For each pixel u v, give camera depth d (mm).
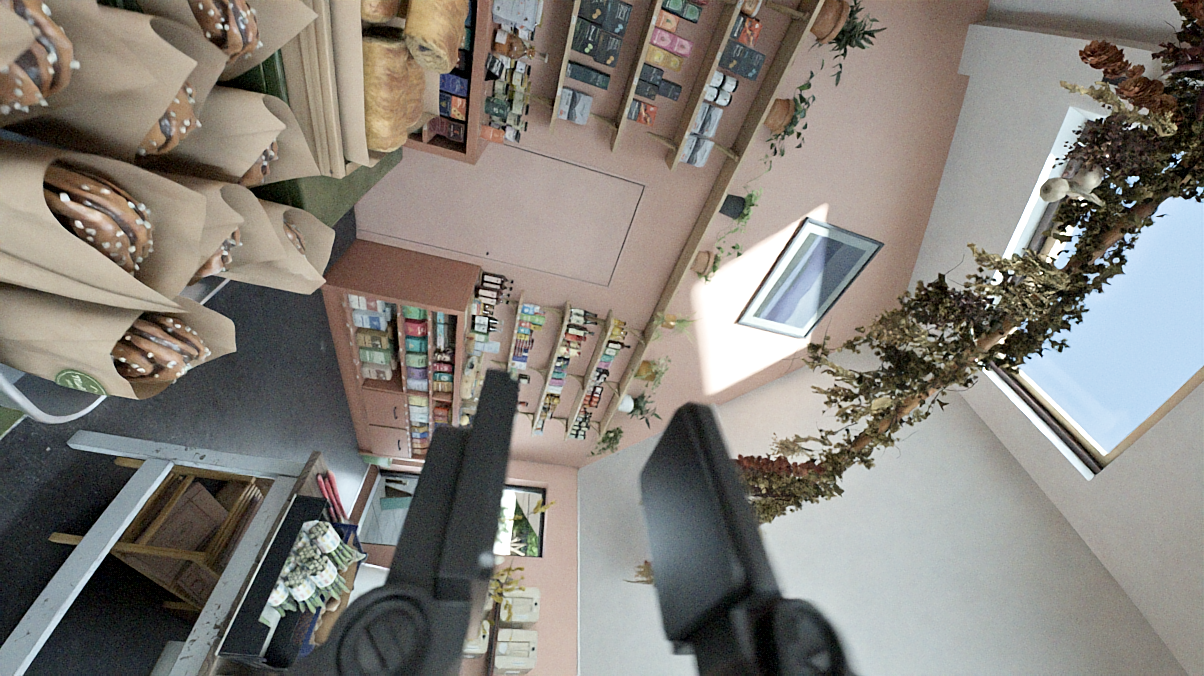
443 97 1789
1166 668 1689
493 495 55
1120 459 1862
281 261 368
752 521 64
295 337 2260
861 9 1928
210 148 297
